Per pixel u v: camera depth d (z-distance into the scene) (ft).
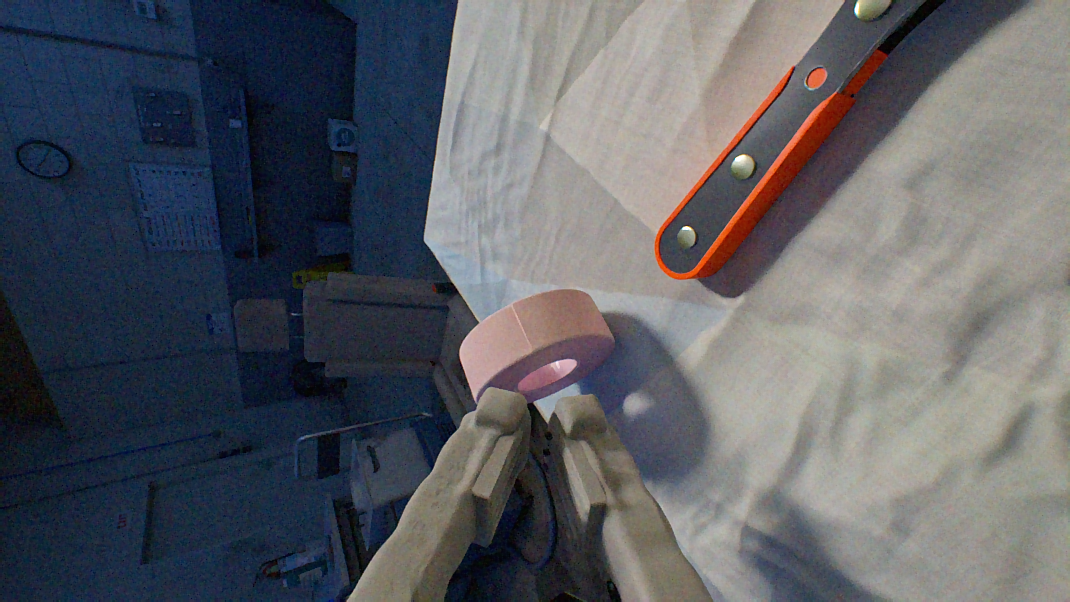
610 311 0.694
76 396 15.244
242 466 17.404
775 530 0.497
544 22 0.770
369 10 11.758
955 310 0.354
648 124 0.599
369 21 11.848
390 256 12.142
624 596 0.364
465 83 1.042
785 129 0.411
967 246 0.345
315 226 15.719
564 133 0.751
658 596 0.327
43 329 13.588
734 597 0.551
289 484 17.365
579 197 0.733
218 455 16.907
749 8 0.471
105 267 13.434
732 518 0.542
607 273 0.693
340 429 6.680
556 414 0.484
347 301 5.840
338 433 6.697
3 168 11.108
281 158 14.052
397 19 9.983
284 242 15.660
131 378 15.818
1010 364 0.331
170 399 17.041
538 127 0.813
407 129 10.070
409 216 10.491
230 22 11.592
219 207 14.001
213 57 11.778
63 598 12.579
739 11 0.480
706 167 0.530
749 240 0.493
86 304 13.763
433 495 0.392
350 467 7.329
